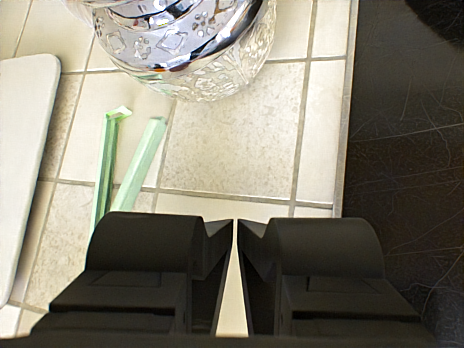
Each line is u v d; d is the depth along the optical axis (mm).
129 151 268
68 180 283
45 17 347
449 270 173
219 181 235
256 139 234
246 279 110
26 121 291
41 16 350
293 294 56
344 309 52
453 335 166
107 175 260
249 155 232
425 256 178
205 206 234
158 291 56
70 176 283
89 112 294
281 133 229
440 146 189
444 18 205
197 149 248
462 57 196
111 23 186
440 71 199
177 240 65
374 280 62
